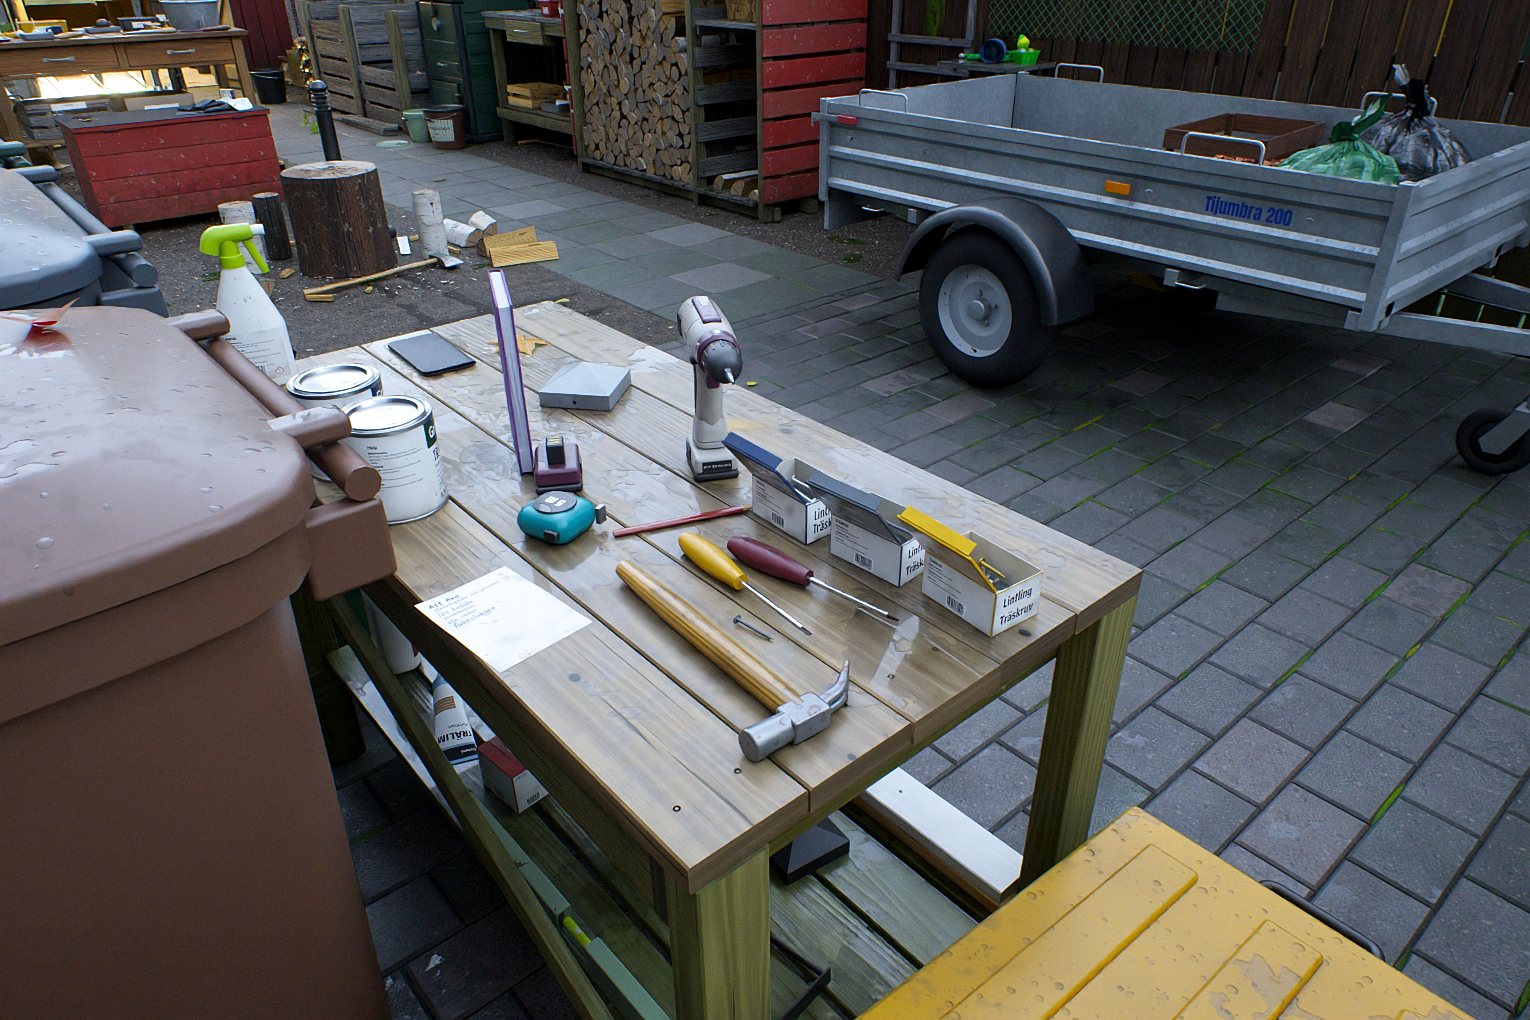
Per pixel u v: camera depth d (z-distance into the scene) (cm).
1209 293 412.6
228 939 77.7
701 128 553.0
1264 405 325.3
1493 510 265.2
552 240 508.4
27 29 617.2
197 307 420.7
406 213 560.6
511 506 117.4
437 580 103.9
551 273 458.3
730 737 83.3
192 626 64.7
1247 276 273.3
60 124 504.1
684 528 112.8
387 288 438.5
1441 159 296.5
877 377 348.7
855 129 363.6
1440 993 144.8
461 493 120.2
